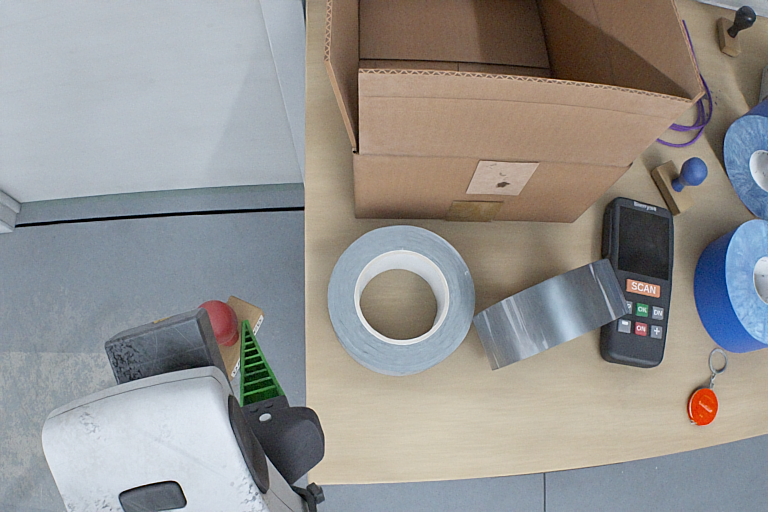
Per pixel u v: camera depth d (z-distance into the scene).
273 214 1.510
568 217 0.530
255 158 1.360
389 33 0.592
